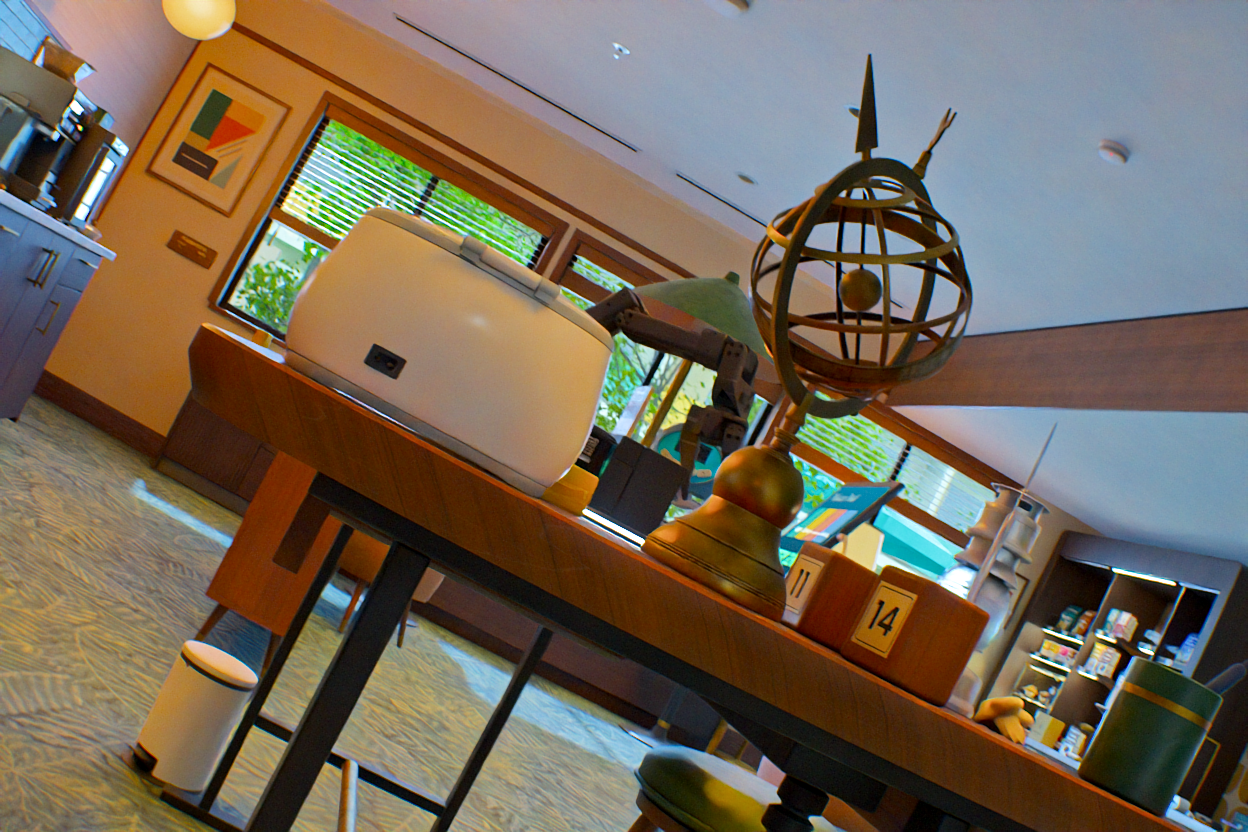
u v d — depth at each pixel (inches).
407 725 165.02
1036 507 46.10
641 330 56.22
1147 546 275.02
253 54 283.04
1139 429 210.11
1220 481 212.43
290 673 158.75
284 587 144.08
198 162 280.43
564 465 32.39
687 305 65.20
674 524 36.29
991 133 176.38
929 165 200.15
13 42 179.51
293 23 284.54
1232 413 175.54
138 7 227.97
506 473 31.35
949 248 35.28
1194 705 32.80
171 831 90.04
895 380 35.82
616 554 28.40
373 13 274.73
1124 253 190.38
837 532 52.20
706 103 226.53
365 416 27.51
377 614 32.77
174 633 146.39
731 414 53.67
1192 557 257.08
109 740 101.02
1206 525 248.51
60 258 182.38
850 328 34.82
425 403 30.48
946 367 282.00
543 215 293.42
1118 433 219.79
